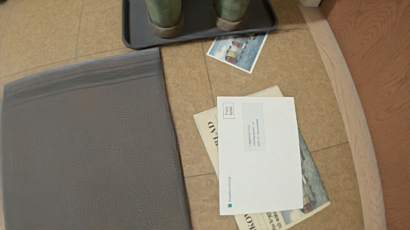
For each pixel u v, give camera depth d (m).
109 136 0.481
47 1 0.618
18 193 0.420
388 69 0.408
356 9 0.469
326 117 0.517
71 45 0.560
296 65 0.559
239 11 0.512
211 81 0.536
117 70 0.529
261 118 0.504
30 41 0.565
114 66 0.532
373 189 0.455
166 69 0.542
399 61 0.370
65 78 0.519
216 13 0.551
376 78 0.453
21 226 0.393
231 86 0.534
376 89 0.458
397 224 0.379
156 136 0.482
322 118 0.516
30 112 0.488
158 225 0.424
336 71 0.555
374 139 0.481
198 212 0.443
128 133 0.484
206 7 0.604
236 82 0.537
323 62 0.567
